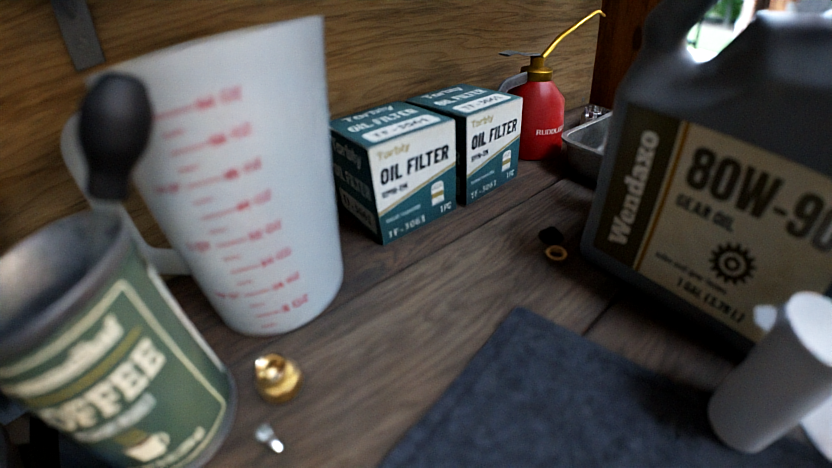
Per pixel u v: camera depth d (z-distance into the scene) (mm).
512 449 176
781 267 160
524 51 484
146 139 124
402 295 280
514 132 380
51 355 96
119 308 123
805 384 111
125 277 129
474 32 413
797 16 131
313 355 237
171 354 153
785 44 129
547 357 222
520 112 372
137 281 137
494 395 204
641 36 537
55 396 101
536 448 175
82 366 107
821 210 132
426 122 309
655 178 210
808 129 126
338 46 320
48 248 147
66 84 188
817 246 139
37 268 143
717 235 188
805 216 140
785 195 146
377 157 280
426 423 192
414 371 225
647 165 211
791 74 124
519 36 463
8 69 155
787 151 138
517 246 319
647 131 201
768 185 152
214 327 258
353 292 285
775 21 138
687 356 212
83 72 193
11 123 171
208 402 177
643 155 211
